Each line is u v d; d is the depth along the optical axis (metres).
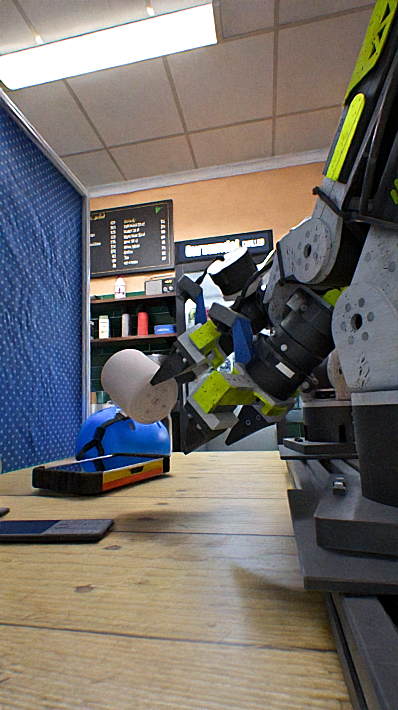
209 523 0.404
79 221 1.251
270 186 2.915
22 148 0.969
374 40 0.247
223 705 0.154
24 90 2.219
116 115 2.430
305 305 0.336
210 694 0.161
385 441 0.224
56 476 0.579
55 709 0.155
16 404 0.882
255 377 0.370
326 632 0.201
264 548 0.326
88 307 1.238
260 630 0.205
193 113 2.437
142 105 2.359
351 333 0.270
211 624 0.213
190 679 0.170
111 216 3.120
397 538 0.187
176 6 1.790
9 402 0.859
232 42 1.976
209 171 2.996
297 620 0.214
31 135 0.999
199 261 2.270
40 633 0.210
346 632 0.151
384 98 0.227
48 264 1.053
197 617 0.221
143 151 2.774
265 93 2.304
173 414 2.314
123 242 3.067
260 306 0.426
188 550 0.328
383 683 0.109
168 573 0.282
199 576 0.275
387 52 0.238
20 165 0.956
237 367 0.383
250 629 0.207
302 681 0.166
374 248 0.255
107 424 0.902
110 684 0.169
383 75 0.243
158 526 0.400
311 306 0.339
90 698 0.161
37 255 1.004
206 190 3.020
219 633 0.204
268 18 1.861
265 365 0.365
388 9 0.238
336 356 0.634
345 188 0.283
